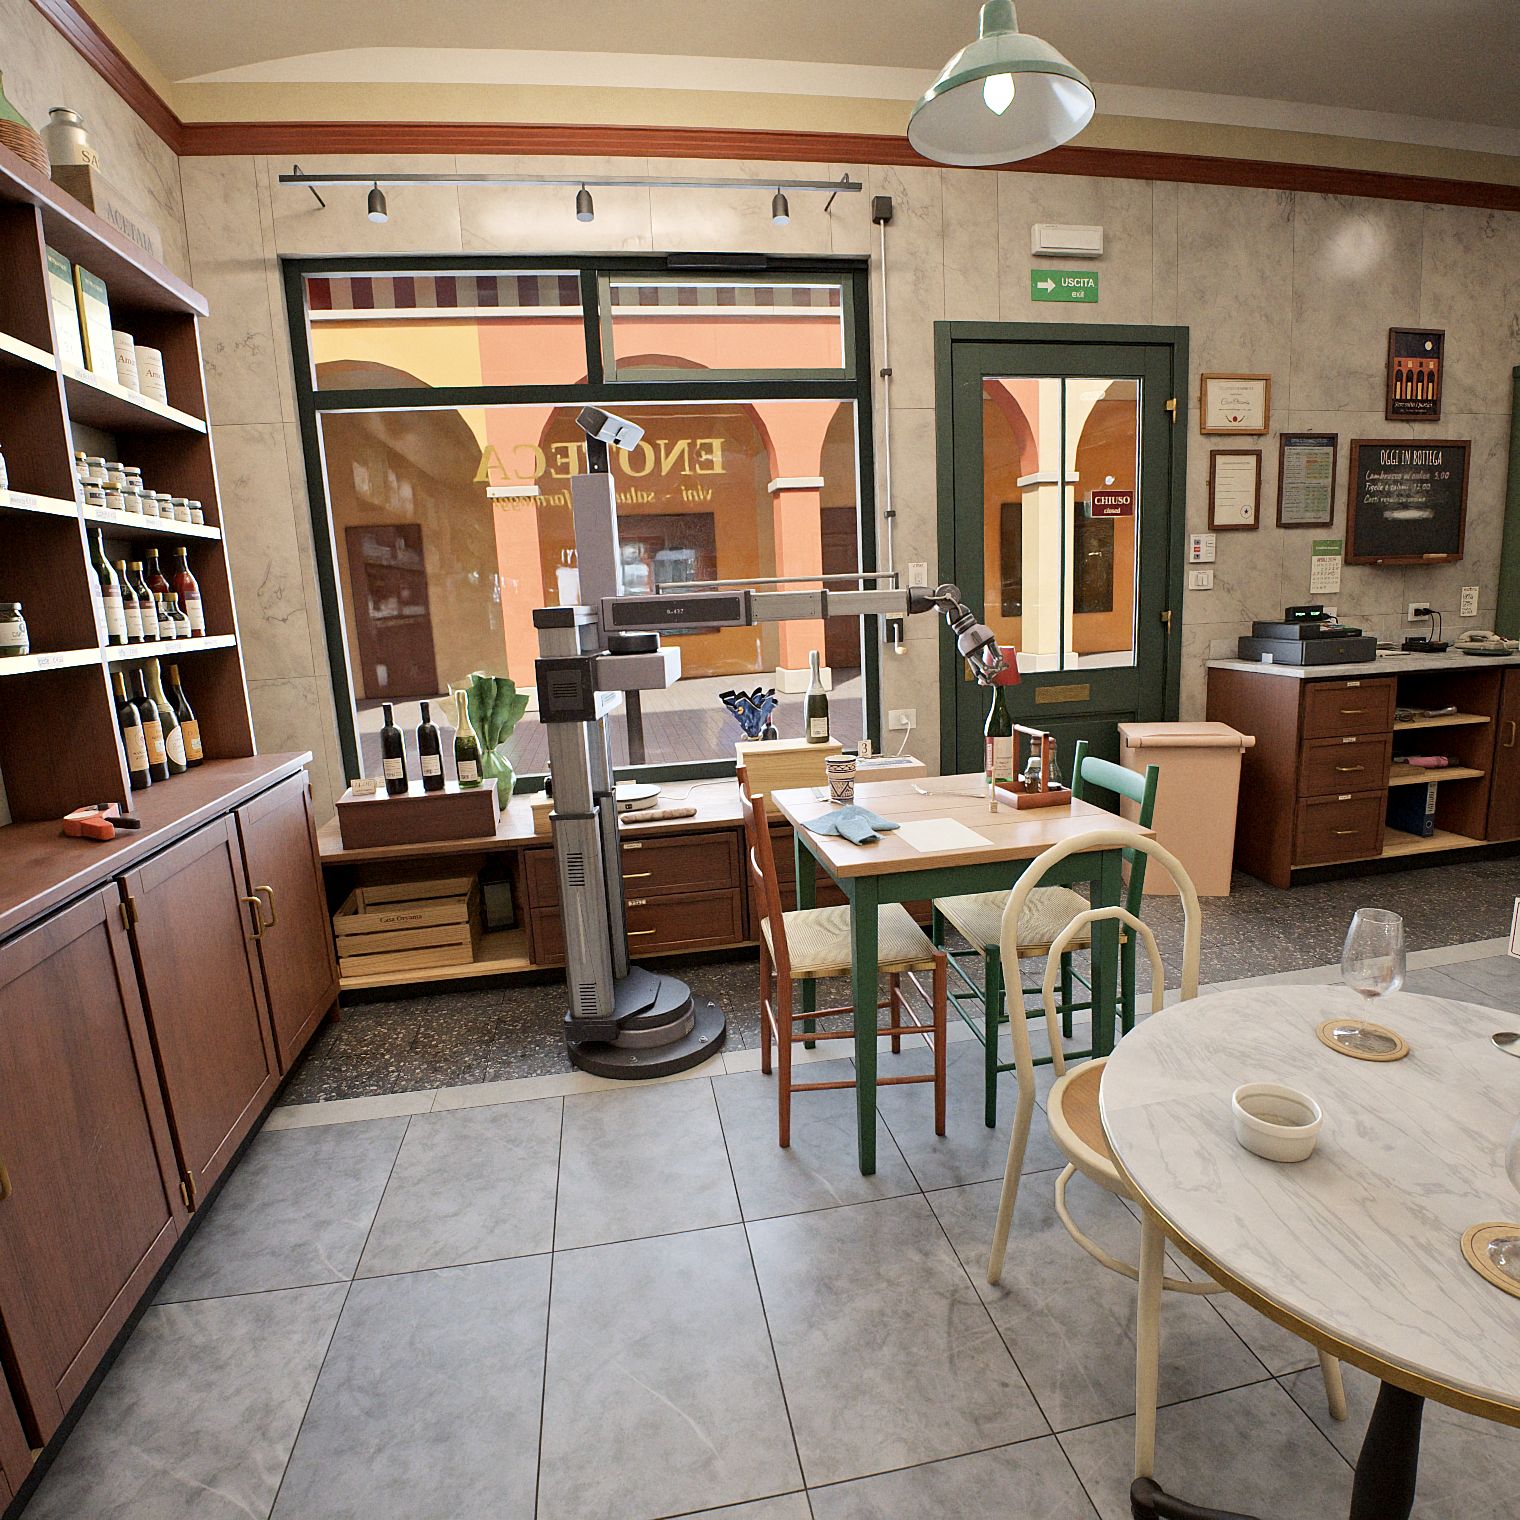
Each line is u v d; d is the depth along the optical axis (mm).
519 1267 1739
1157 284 3602
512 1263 1751
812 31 3031
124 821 1734
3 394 1737
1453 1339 607
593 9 2848
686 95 3166
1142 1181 803
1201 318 3662
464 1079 2461
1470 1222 716
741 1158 2060
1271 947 3049
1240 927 3239
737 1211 1879
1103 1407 1367
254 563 3197
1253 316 3701
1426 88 3441
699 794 3414
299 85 2942
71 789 1896
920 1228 1799
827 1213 1859
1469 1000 2580
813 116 3255
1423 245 3782
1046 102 1620
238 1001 2072
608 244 3215
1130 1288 1605
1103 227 3521
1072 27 3046
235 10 2634
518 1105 2322
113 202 2046
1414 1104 881
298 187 3001
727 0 2840
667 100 3158
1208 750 3457
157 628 2154
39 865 1523
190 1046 1821
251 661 3255
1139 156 3458
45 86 2149
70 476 1787
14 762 1865
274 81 2926
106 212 2010
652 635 2389
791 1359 1496
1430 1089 904
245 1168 2082
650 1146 2121
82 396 1982
